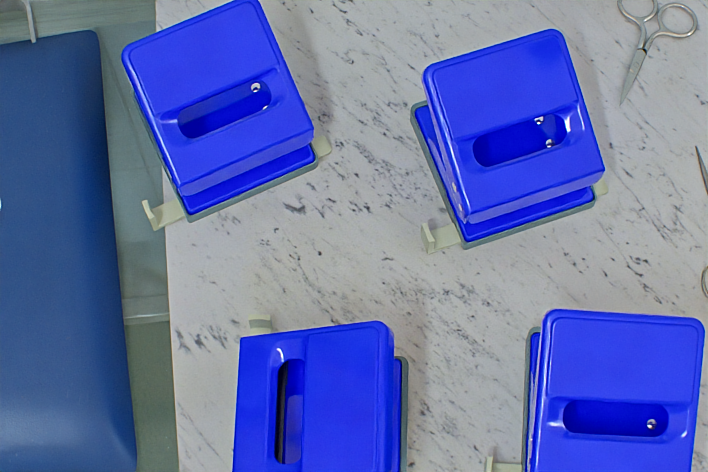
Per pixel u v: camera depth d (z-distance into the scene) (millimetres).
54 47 829
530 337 759
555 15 861
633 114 831
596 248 794
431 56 849
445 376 763
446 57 849
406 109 834
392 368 682
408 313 779
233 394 761
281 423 721
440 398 758
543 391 688
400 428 739
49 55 822
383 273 789
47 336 738
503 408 755
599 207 805
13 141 787
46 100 802
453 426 751
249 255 795
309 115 833
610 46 851
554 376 685
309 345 698
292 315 779
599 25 858
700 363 684
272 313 780
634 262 790
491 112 749
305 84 842
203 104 816
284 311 781
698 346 683
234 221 804
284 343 708
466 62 746
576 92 756
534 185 755
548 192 763
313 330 702
